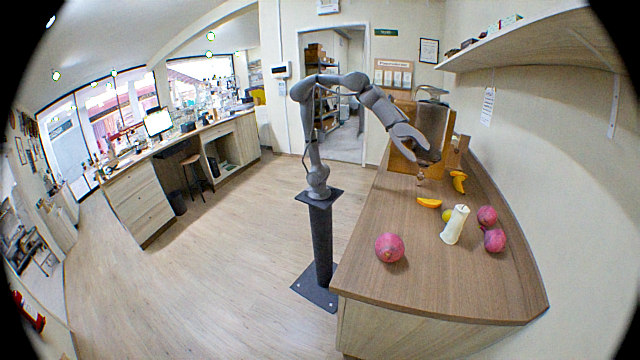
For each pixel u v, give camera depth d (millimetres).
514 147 476
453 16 1013
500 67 499
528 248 329
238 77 7103
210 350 856
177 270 1361
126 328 767
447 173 828
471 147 944
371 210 614
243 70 6868
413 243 488
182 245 1618
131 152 2112
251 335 992
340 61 4983
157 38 2168
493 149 655
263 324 1065
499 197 548
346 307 436
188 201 2287
